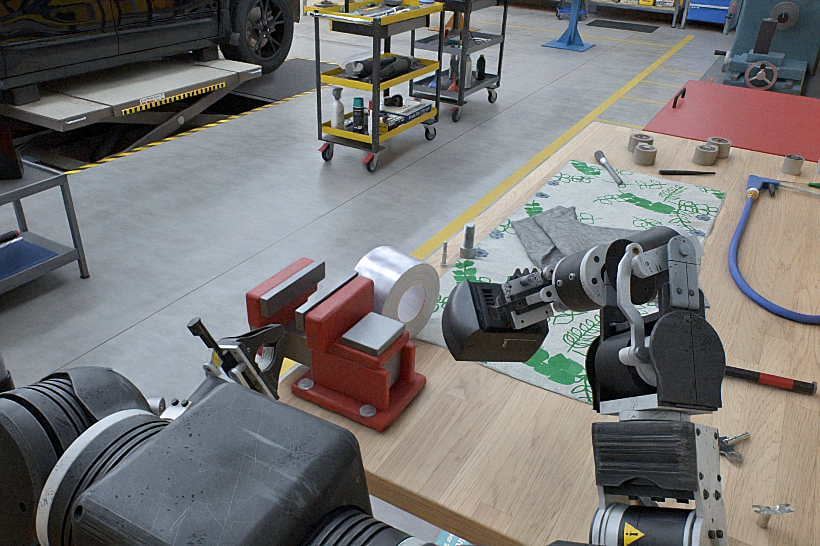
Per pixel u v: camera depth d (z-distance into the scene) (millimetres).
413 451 836
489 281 1208
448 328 750
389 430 867
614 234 1389
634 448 488
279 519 324
